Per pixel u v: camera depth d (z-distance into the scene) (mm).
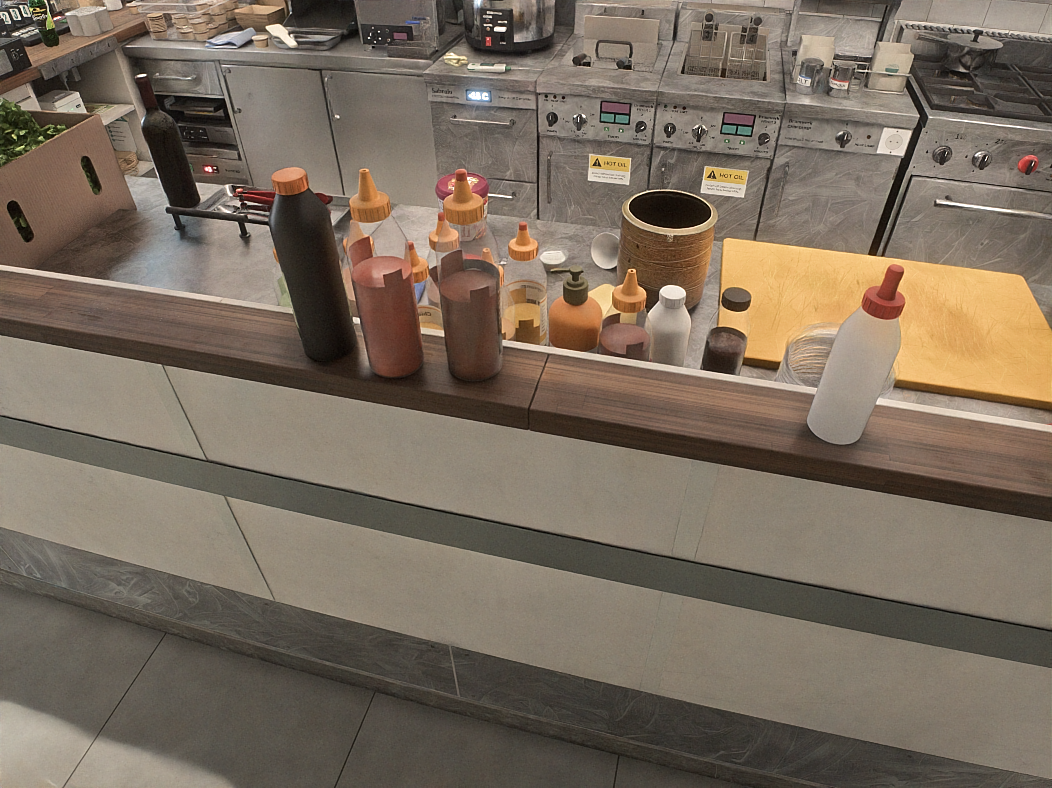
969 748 1171
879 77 2171
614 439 856
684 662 1208
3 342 1093
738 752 1392
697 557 1001
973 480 764
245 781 1500
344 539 1220
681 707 1320
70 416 1189
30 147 1388
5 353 1113
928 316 1235
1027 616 910
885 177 2218
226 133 2941
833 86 2134
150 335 979
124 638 1756
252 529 1284
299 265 827
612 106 2280
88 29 2627
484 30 2405
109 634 1764
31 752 1536
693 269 1210
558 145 2433
